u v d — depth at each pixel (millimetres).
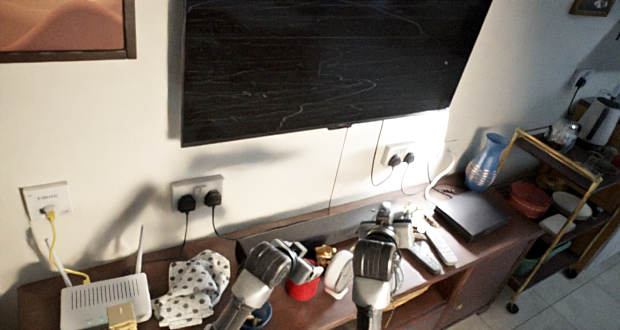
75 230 1060
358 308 768
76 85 863
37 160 908
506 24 1508
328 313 1158
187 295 1088
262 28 944
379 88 1259
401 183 1662
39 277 1084
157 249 1248
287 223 1428
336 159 1443
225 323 815
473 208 1640
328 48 1074
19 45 758
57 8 757
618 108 1829
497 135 1758
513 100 1850
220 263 1211
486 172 1745
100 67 868
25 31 751
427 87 1377
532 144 1851
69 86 857
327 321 1136
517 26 1550
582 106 2165
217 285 1130
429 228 1525
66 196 970
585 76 2015
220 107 1006
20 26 743
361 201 1611
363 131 1433
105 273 1121
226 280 1166
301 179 1408
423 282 1324
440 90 1423
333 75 1135
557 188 2186
